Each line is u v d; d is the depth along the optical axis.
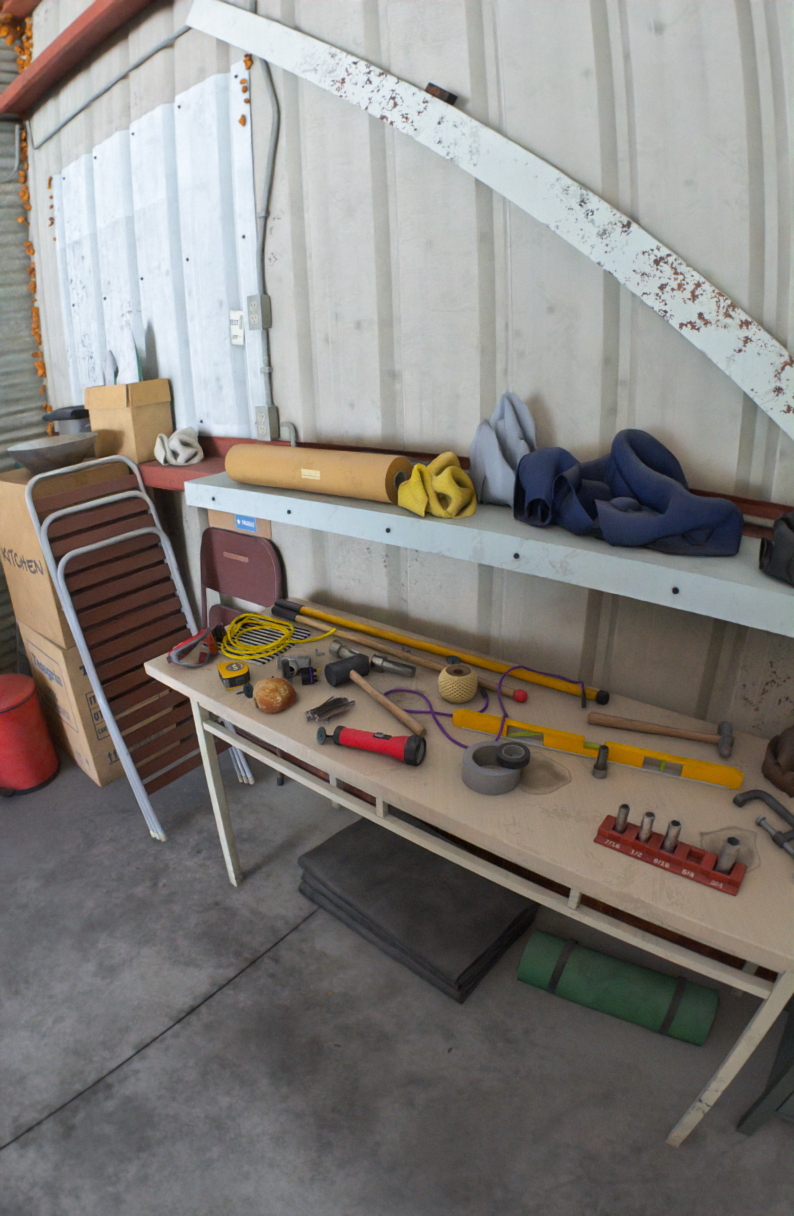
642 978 1.376
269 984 1.583
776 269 0.969
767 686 1.244
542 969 1.476
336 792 1.388
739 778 1.075
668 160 0.990
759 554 0.989
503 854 1.105
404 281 1.480
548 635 1.579
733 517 1.003
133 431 2.153
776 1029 1.267
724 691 1.339
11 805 2.281
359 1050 1.389
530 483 1.186
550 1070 1.292
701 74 0.866
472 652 1.677
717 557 1.034
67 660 2.170
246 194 1.680
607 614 1.485
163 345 2.180
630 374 1.244
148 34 1.678
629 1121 1.133
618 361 1.253
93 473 2.082
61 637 2.137
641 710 1.372
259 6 1.380
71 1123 1.161
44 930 1.725
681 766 1.175
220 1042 1.410
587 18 0.936
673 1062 1.253
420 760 1.250
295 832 2.160
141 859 2.036
